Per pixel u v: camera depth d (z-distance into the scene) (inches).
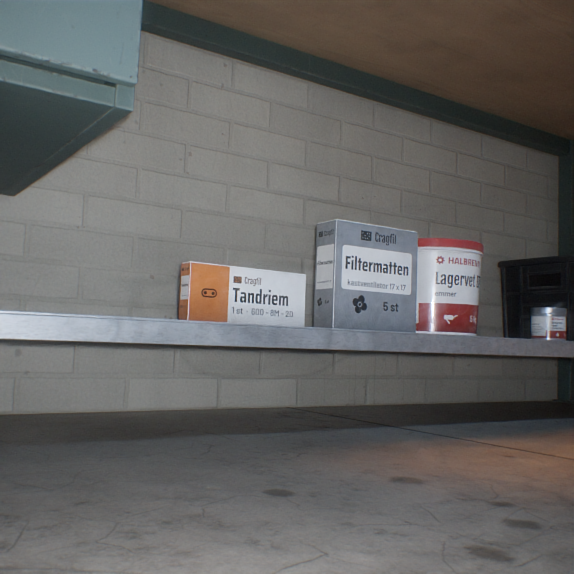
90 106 29.00
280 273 43.79
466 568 19.27
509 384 83.11
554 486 31.55
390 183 73.68
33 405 51.88
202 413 56.74
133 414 54.09
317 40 61.88
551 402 84.36
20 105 29.22
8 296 51.25
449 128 79.34
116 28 28.30
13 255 51.60
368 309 47.02
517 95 73.34
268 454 37.42
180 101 60.07
